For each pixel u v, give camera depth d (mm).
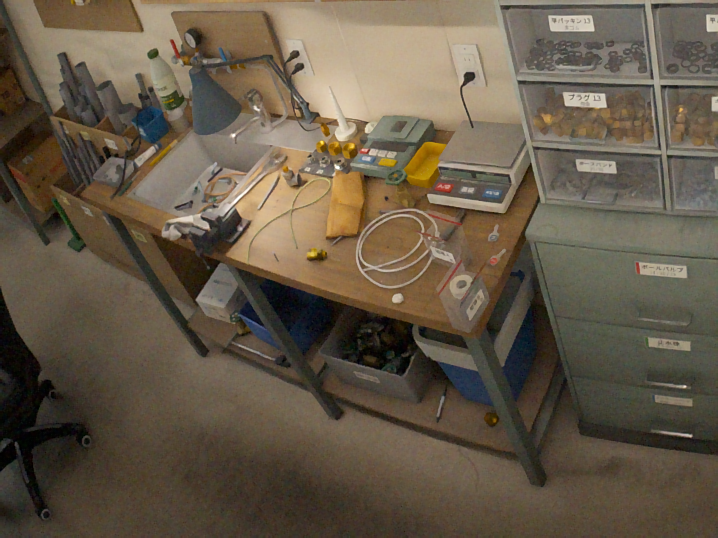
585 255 1370
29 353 1711
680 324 1330
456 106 1812
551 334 1950
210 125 1604
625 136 1310
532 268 2033
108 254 2656
